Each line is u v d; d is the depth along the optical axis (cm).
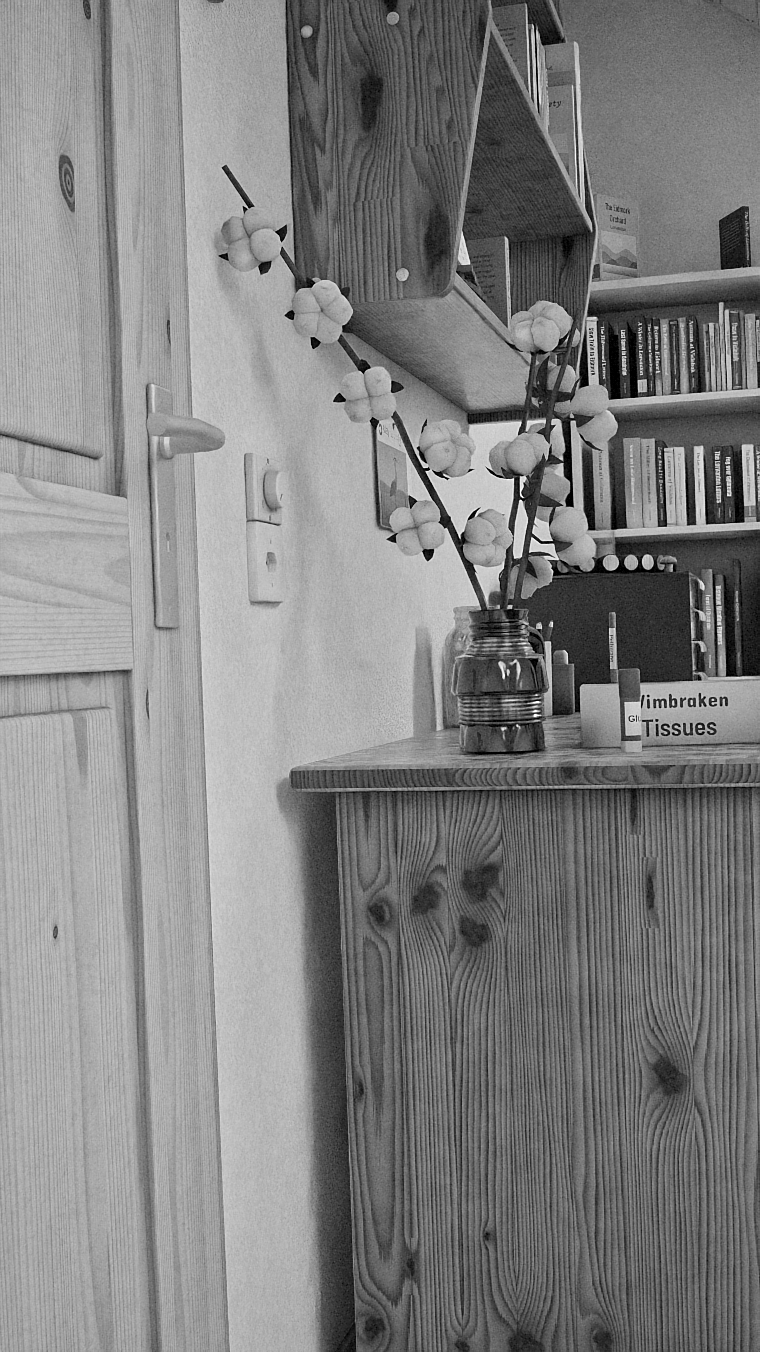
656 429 395.5
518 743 166.1
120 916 117.7
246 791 153.2
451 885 157.0
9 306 103.6
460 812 156.5
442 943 157.4
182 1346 125.4
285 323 169.9
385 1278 159.8
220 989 144.5
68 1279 107.1
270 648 161.6
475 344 204.5
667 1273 151.6
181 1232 126.1
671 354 369.2
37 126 108.2
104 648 115.9
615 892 152.3
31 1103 103.0
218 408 149.0
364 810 159.4
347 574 190.5
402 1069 158.8
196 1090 130.4
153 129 127.9
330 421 185.5
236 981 148.7
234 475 152.7
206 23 148.8
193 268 143.7
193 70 145.1
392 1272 159.6
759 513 364.6
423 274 169.0
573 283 259.3
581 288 259.0
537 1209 155.1
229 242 147.7
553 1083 154.4
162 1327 121.8
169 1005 125.5
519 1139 155.5
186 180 142.6
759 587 389.2
